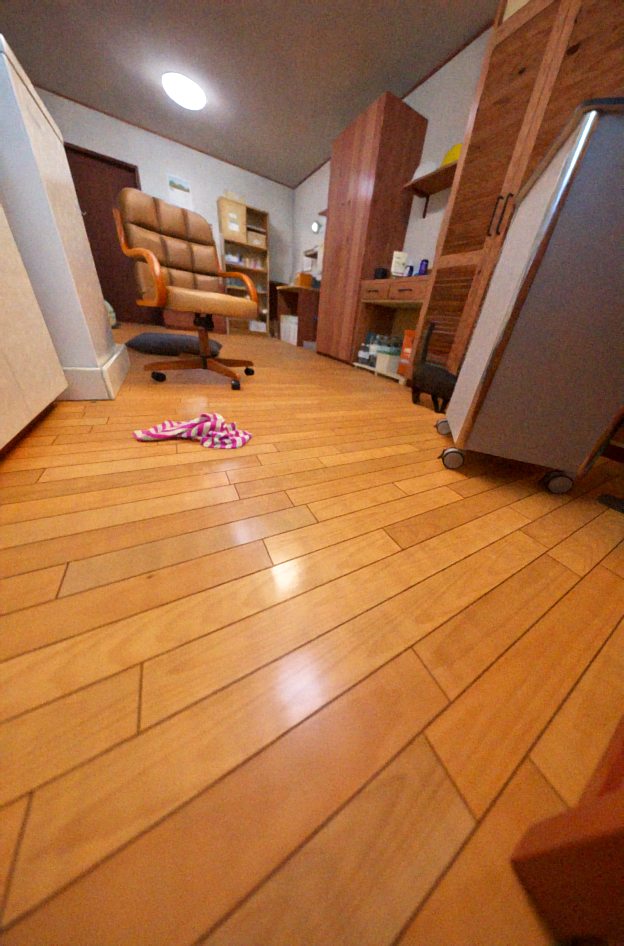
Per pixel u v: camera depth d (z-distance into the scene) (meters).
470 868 0.233
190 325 4.317
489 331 0.848
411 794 0.266
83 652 0.336
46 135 0.915
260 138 3.323
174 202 3.863
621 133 0.528
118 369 1.312
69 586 0.408
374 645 0.386
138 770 0.258
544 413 0.779
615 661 0.409
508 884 0.228
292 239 4.799
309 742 0.289
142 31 2.187
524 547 0.618
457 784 0.276
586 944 0.209
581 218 0.593
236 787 0.256
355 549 0.548
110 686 0.310
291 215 4.633
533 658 0.398
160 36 2.208
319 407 1.418
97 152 3.334
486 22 1.801
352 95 2.518
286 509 0.634
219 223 4.126
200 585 0.436
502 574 0.537
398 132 2.208
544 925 0.214
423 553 0.561
